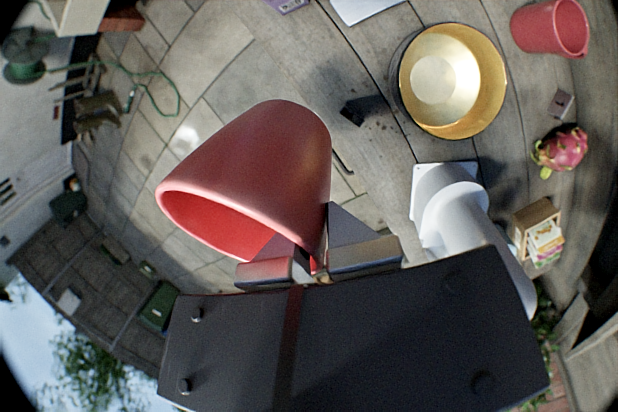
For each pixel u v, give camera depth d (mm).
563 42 125
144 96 1147
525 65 201
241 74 1036
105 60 952
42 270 1374
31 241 1313
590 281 277
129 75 1049
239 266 85
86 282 2011
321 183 110
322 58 269
